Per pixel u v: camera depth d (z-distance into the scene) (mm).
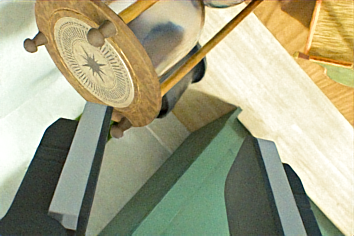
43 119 1293
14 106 1217
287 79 1026
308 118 1071
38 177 75
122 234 996
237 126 1258
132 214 1101
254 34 996
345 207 1224
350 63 232
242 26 1004
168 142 1459
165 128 1470
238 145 1152
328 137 1072
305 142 1142
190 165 1061
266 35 975
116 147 1377
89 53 165
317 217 1296
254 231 85
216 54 1133
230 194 106
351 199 1182
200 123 1427
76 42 166
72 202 68
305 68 302
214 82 1222
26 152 1240
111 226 1187
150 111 165
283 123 1147
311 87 994
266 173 89
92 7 141
